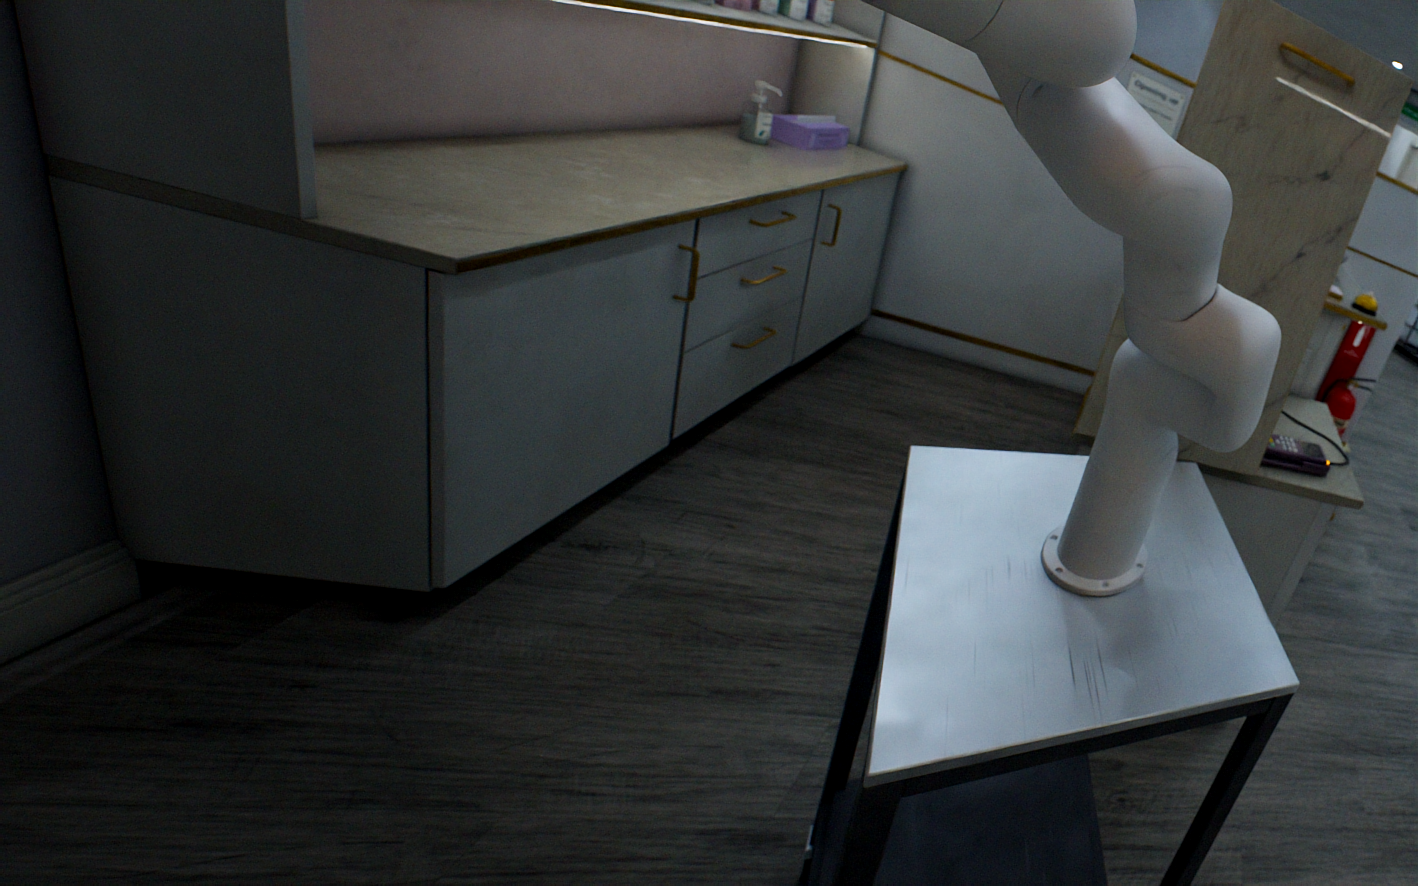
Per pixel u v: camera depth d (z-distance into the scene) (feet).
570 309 3.674
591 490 4.323
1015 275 8.107
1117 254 8.304
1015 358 8.538
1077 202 1.333
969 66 7.087
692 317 4.715
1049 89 1.348
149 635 3.068
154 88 2.495
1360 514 9.267
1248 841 4.403
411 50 3.477
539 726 3.373
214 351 2.860
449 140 3.769
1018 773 3.244
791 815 3.485
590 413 4.084
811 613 4.533
